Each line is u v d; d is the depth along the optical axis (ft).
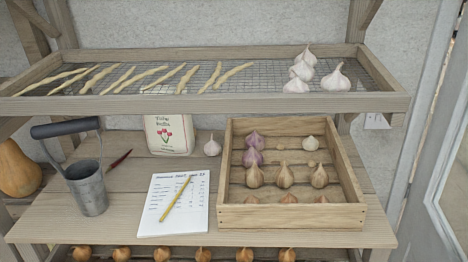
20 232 2.376
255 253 2.690
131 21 3.000
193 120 3.516
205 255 2.575
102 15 2.984
